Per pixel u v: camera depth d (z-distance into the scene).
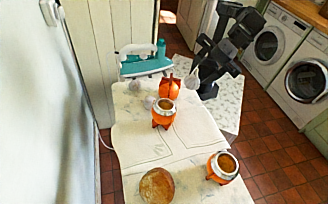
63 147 0.668
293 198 1.424
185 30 2.774
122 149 0.597
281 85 2.021
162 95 0.727
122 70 0.816
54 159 0.567
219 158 0.564
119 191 1.306
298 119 1.883
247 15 0.418
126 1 0.881
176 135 0.657
